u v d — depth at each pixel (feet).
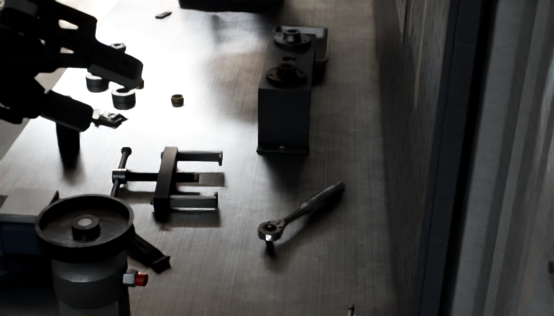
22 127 11.422
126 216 3.357
